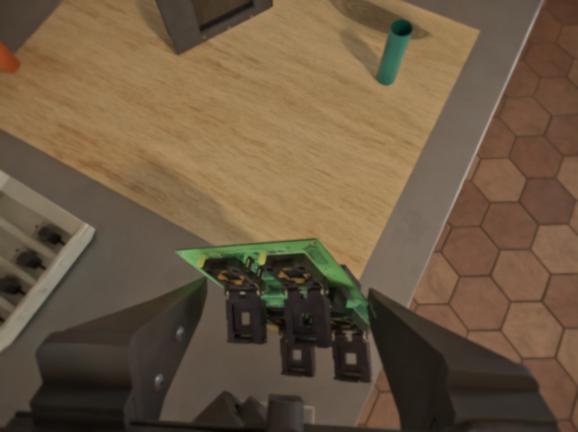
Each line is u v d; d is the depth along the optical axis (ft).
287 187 1.338
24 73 1.523
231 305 0.679
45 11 1.634
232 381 1.149
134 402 0.440
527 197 4.374
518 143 4.595
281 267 0.575
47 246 1.223
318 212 1.305
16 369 1.176
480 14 1.570
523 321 3.945
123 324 0.447
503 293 4.048
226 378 1.152
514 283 4.069
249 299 0.662
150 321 0.461
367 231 1.280
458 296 4.042
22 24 1.614
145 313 0.484
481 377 0.409
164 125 1.430
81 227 1.199
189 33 1.459
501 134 4.639
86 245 1.280
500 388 0.413
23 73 1.523
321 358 1.164
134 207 1.337
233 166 1.369
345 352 0.755
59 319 1.221
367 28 1.552
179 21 1.394
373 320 0.625
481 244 4.212
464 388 0.411
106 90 1.487
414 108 1.427
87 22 1.599
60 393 0.421
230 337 0.673
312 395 1.132
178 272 1.259
